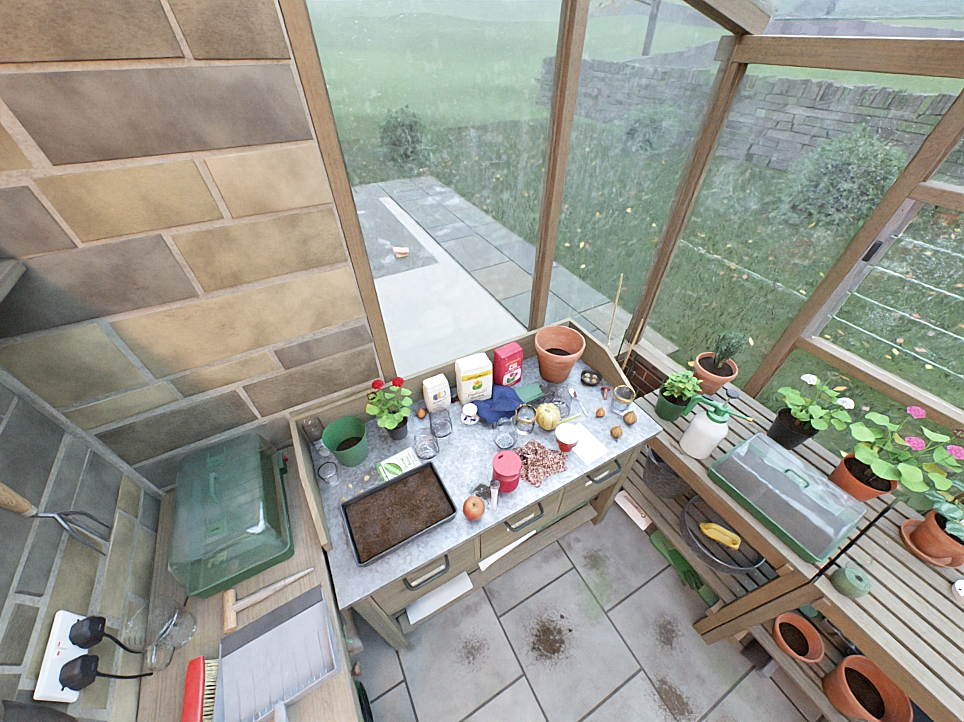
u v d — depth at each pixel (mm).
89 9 560
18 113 590
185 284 848
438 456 1263
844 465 1181
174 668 849
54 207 674
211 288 879
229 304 924
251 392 1107
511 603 1696
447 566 1120
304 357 1114
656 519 1710
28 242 683
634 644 1582
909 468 1016
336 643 882
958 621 977
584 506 1901
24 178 638
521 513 1253
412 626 1525
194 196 758
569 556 1845
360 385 1304
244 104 709
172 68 642
